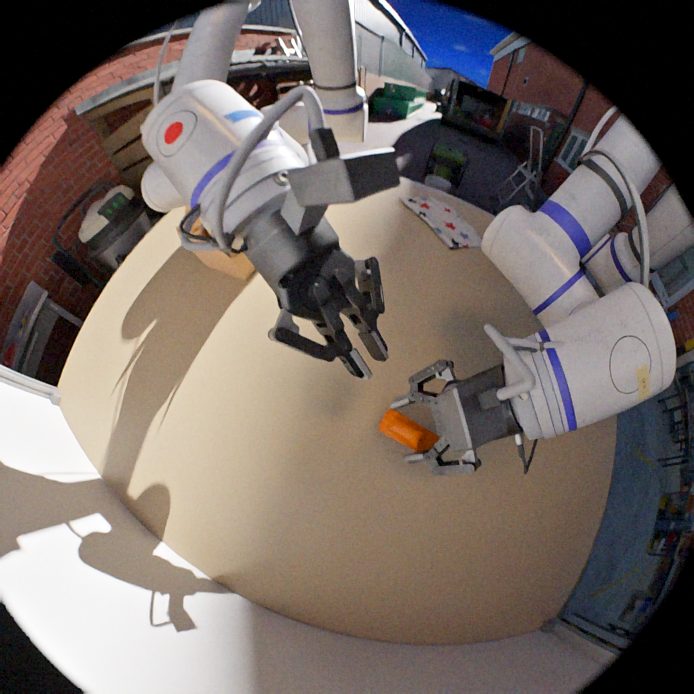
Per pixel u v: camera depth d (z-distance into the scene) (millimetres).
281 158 104
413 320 431
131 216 638
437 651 211
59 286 639
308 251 145
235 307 445
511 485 338
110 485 336
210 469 358
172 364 413
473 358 409
